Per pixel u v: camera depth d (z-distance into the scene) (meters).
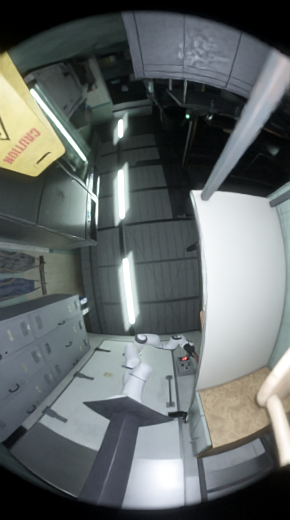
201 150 3.124
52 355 0.822
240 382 0.329
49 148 0.285
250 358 0.366
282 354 0.261
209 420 0.185
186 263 3.144
